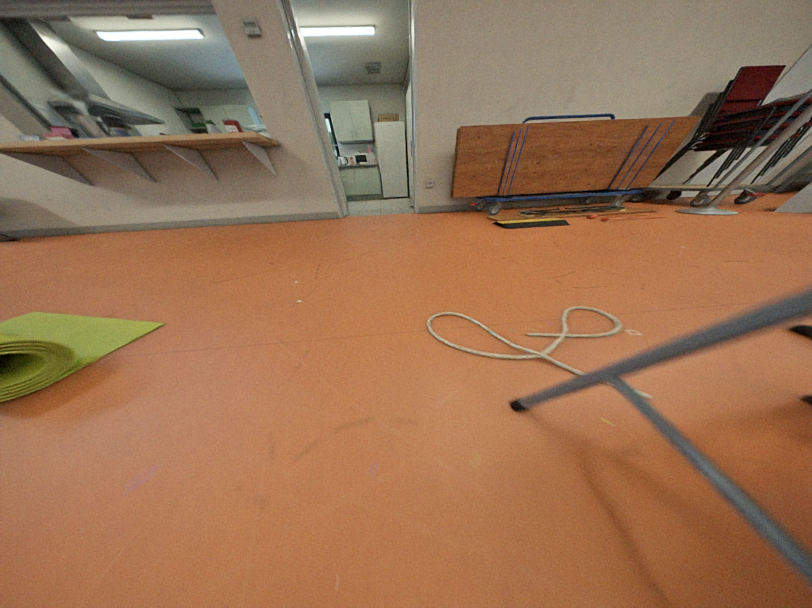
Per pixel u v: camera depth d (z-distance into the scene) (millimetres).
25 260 1324
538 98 1731
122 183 1919
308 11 2143
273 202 2155
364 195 4743
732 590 180
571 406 329
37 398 391
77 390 403
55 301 763
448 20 1397
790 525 211
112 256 1309
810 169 2397
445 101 1695
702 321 495
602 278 719
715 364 386
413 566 200
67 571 207
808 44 1632
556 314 547
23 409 371
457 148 1798
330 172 2080
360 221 2079
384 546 212
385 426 316
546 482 250
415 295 675
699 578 186
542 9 1397
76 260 1264
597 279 714
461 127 1631
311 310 623
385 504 239
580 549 204
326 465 275
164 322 603
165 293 780
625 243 1051
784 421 296
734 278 674
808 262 754
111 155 1632
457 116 1771
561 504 232
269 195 2103
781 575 186
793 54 1667
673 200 2351
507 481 252
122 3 1375
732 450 269
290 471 271
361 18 2270
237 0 1273
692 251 907
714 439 281
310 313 608
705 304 555
